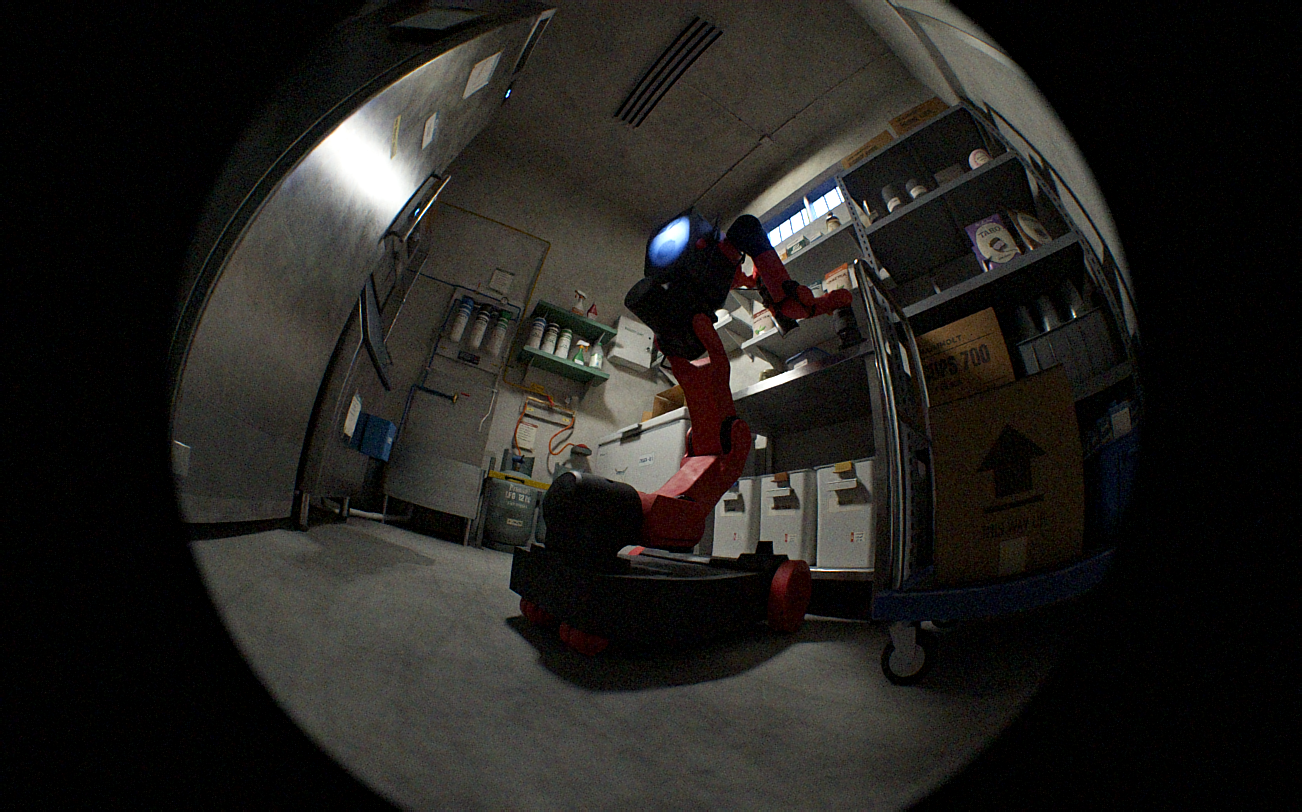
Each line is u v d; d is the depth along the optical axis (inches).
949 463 15.93
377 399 43.93
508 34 24.47
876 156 46.08
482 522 62.99
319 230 15.94
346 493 34.37
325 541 23.48
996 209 30.94
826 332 66.26
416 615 17.66
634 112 88.13
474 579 34.79
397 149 21.80
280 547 14.44
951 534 14.27
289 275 14.08
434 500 57.54
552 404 90.72
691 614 22.17
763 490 49.99
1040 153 15.40
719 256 43.53
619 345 105.32
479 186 96.64
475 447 78.82
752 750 8.58
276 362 15.44
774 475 48.63
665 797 5.55
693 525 31.17
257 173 6.71
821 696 13.07
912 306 36.85
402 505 65.14
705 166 107.13
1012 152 19.96
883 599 14.92
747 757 8.05
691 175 111.71
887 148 42.75
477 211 94.45
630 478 75.40
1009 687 4.77
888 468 32.64
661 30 59.91
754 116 84.80
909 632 12.99
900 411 20.90
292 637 6.09
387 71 13.00
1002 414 13.44
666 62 69.15
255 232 8.05
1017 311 25.78
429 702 8.24
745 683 16.39
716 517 56.12
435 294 82.04
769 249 42.06
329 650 7.51
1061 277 20.23
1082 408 17.69
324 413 26.22
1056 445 9.51
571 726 10.05
